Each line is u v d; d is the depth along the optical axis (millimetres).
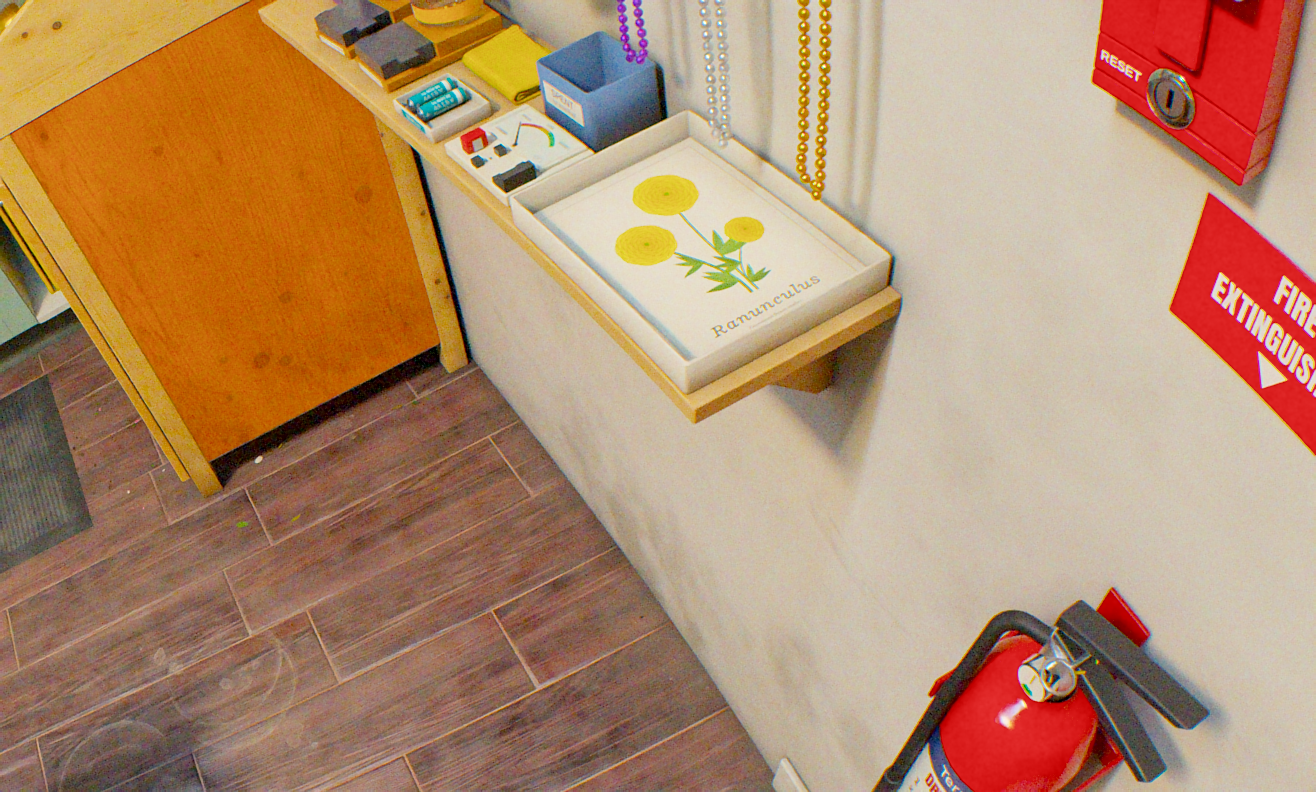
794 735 1040
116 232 1467
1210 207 249
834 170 540
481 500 1633
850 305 544
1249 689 308
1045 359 414
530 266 1251
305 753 1535
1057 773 430
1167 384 321
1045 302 395
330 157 1434
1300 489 245
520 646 1455
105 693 1790
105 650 1846
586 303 667
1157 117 243
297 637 1663
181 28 1243
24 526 2139
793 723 1030
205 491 1925
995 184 395
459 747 1415
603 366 1171
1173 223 278
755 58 559
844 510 733
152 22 1230
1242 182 211
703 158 667
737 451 901
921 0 378
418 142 853
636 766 1265
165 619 1820
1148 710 405
